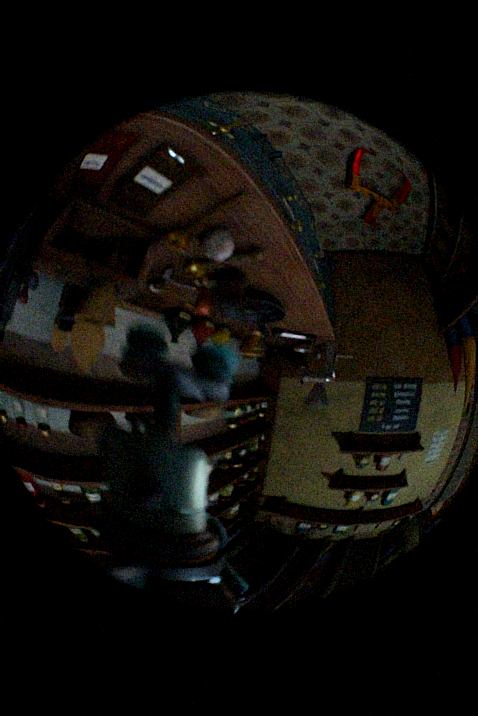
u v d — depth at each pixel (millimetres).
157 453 54
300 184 648
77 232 142
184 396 759
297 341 1024
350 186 514
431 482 347
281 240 245
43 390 213
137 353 90
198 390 103
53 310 284
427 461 506
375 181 364
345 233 966
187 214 195
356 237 961
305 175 563
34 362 218
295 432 1201
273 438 1281
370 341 1014
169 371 91
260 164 231
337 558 384
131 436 55
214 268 355
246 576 368
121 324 532
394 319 919
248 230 231
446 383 571
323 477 1004
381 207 516
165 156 73
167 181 112
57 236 87
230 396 968
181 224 216
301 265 306
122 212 158
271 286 414
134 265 241
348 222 843
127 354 88
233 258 284
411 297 831
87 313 165
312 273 357
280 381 1332
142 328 97
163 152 65
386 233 759
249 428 1201
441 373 622
